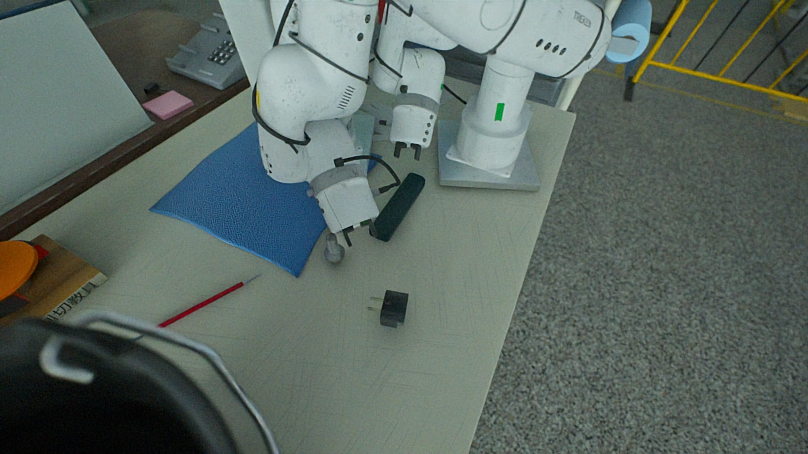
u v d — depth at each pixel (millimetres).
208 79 802
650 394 1112
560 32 328
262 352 424
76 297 447
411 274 503
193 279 484
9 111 523
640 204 1655
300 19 329
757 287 1385
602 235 1523
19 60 512
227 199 576
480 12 276
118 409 233
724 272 1425
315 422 379
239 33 655
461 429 381
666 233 1546
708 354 1203
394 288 487
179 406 159
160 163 629
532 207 597
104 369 177
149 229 535
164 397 164
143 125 708
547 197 614
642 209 1634
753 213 1647
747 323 1284
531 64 355
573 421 1054
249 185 598
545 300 1310
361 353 428
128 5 2894
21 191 574
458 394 403
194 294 469
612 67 2539
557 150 701
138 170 616
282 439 368
